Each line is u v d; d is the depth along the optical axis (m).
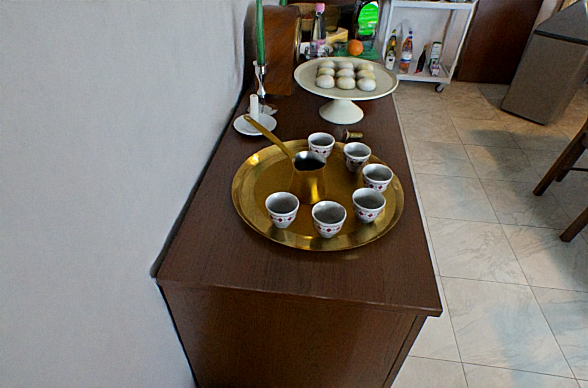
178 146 0.675
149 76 0.538
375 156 0.864
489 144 2.517
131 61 0.485
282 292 0.569
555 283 1.622
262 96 0.999
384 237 0.662
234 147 0.884
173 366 0.751
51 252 0.368
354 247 0.642
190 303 0.642
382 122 0.992
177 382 0.785
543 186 2.047
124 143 0.487
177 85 0.644
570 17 2.352
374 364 0.711
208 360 0.794
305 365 0.751
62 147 0.370
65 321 0.400
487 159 2.373
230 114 1.031
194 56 0.712
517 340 1.411
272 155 0.854
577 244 1.807
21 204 0.326
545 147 2.499
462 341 1.404
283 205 0.687
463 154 2.414
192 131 0.741
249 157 0.852
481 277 1.639
